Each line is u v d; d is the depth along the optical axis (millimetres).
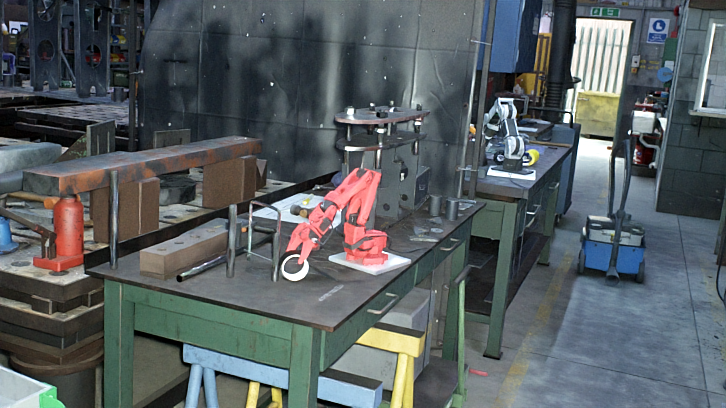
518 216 3403
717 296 4688
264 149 3399
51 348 1919
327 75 3218
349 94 3208
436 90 3071
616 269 4747
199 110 3506
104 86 6040
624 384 3292
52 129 4816
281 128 3360
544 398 3096
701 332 4021
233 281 1714
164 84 3532
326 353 1606
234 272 1741
